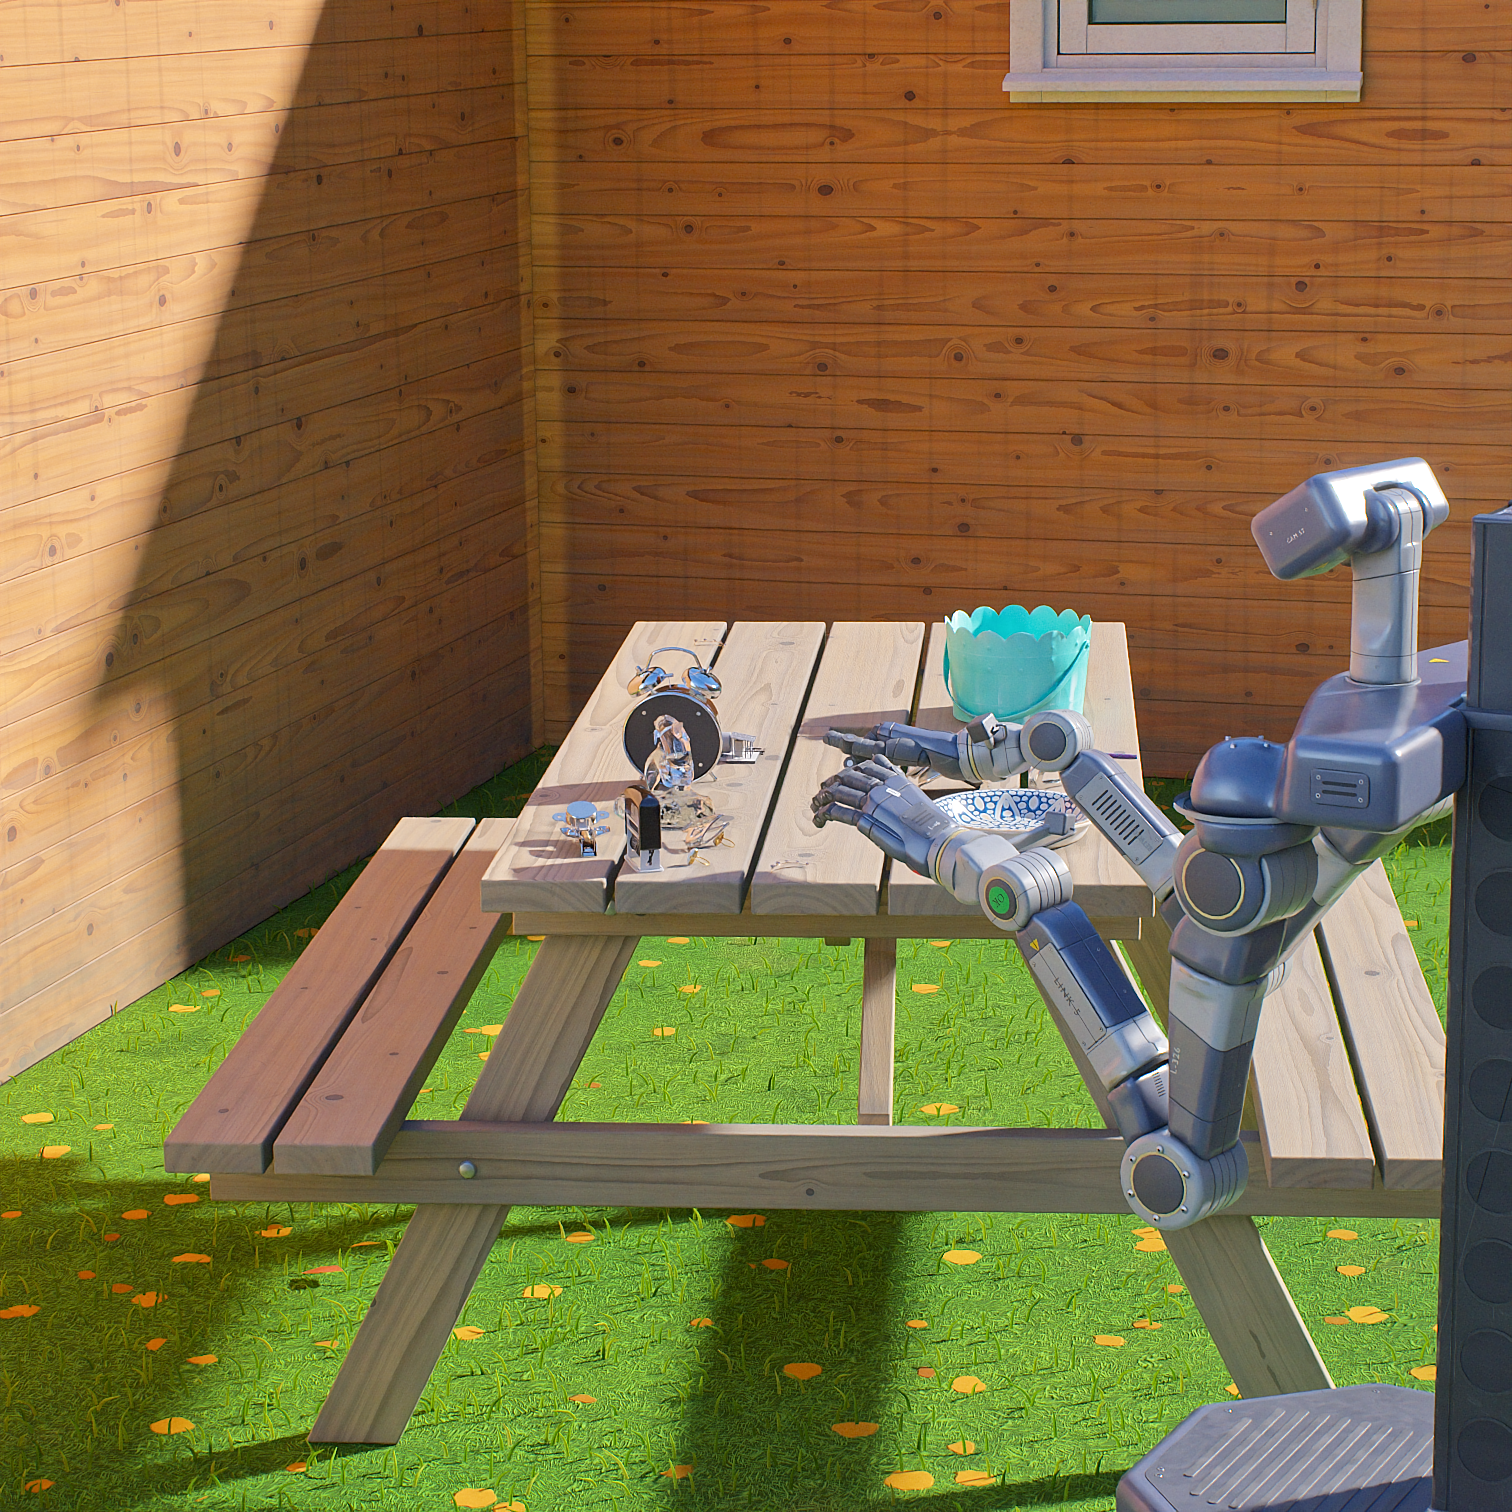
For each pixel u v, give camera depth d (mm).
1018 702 4523
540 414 7716
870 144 7382
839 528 7579
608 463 7696
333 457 6678
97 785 5820
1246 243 7206
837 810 3453
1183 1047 3225
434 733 7242
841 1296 4647
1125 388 7340
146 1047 5746
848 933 3980
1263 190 7173
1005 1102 5415
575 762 4376
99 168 5718
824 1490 4064
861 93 7364
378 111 6801
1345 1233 4848
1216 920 3157
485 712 7516
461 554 7336
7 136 5425
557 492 7744
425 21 7004
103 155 5729
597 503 7723
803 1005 5897
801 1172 4047
